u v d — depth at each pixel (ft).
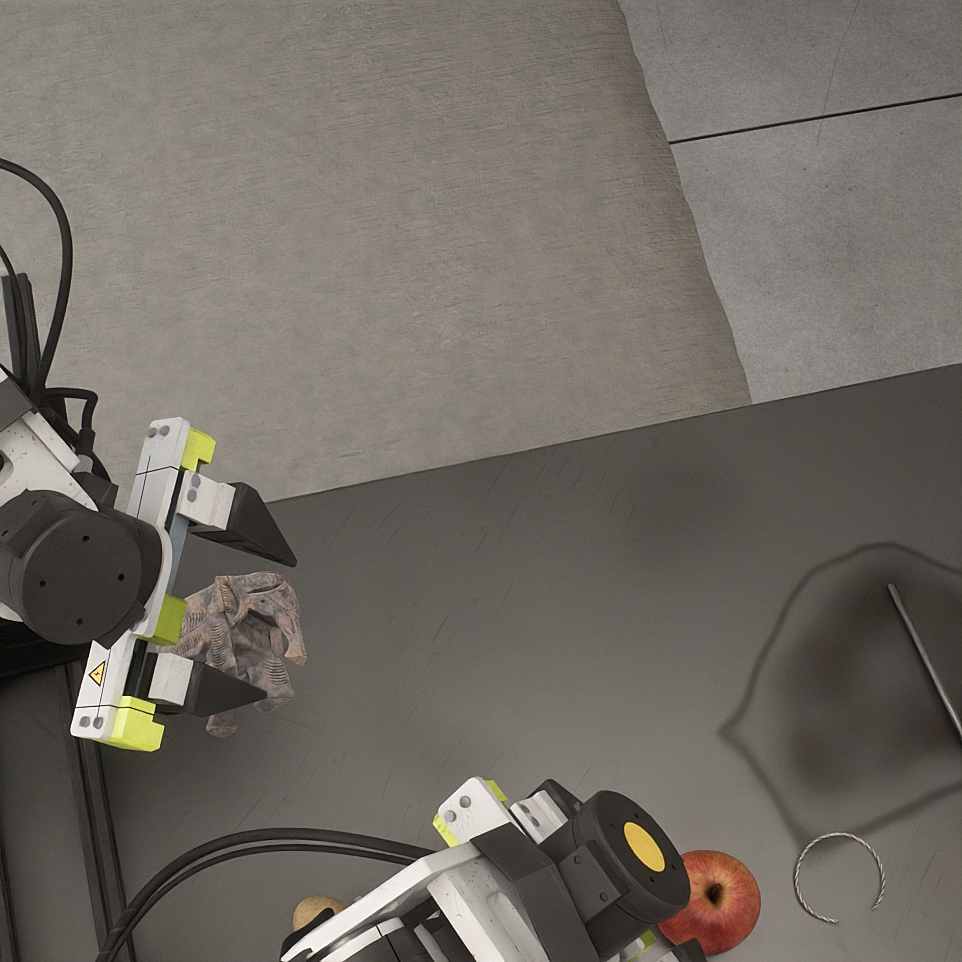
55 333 2.336
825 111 7.441
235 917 3.354
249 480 6.581
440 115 7.347
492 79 7.436
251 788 3.470
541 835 2.382
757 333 6.942
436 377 6.784
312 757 3.500
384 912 1.885
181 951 3.322
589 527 3.732
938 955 3.331
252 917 3.354
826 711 3.554
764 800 3.470
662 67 7.532
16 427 2.129
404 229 7.088
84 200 7.136
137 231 7.069
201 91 7.391
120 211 7.114
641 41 7.596
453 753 3.508
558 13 7.603
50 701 3.543
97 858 3.345
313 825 3.438
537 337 6.868
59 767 3.482
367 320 6.895
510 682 3.576
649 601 3.658
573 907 1.902
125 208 7.121
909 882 3.396
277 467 6.605
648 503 3.759
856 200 7.236
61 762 3.486
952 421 3.856
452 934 1.964
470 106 7.368
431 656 3.599
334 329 6.875
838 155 7.338
